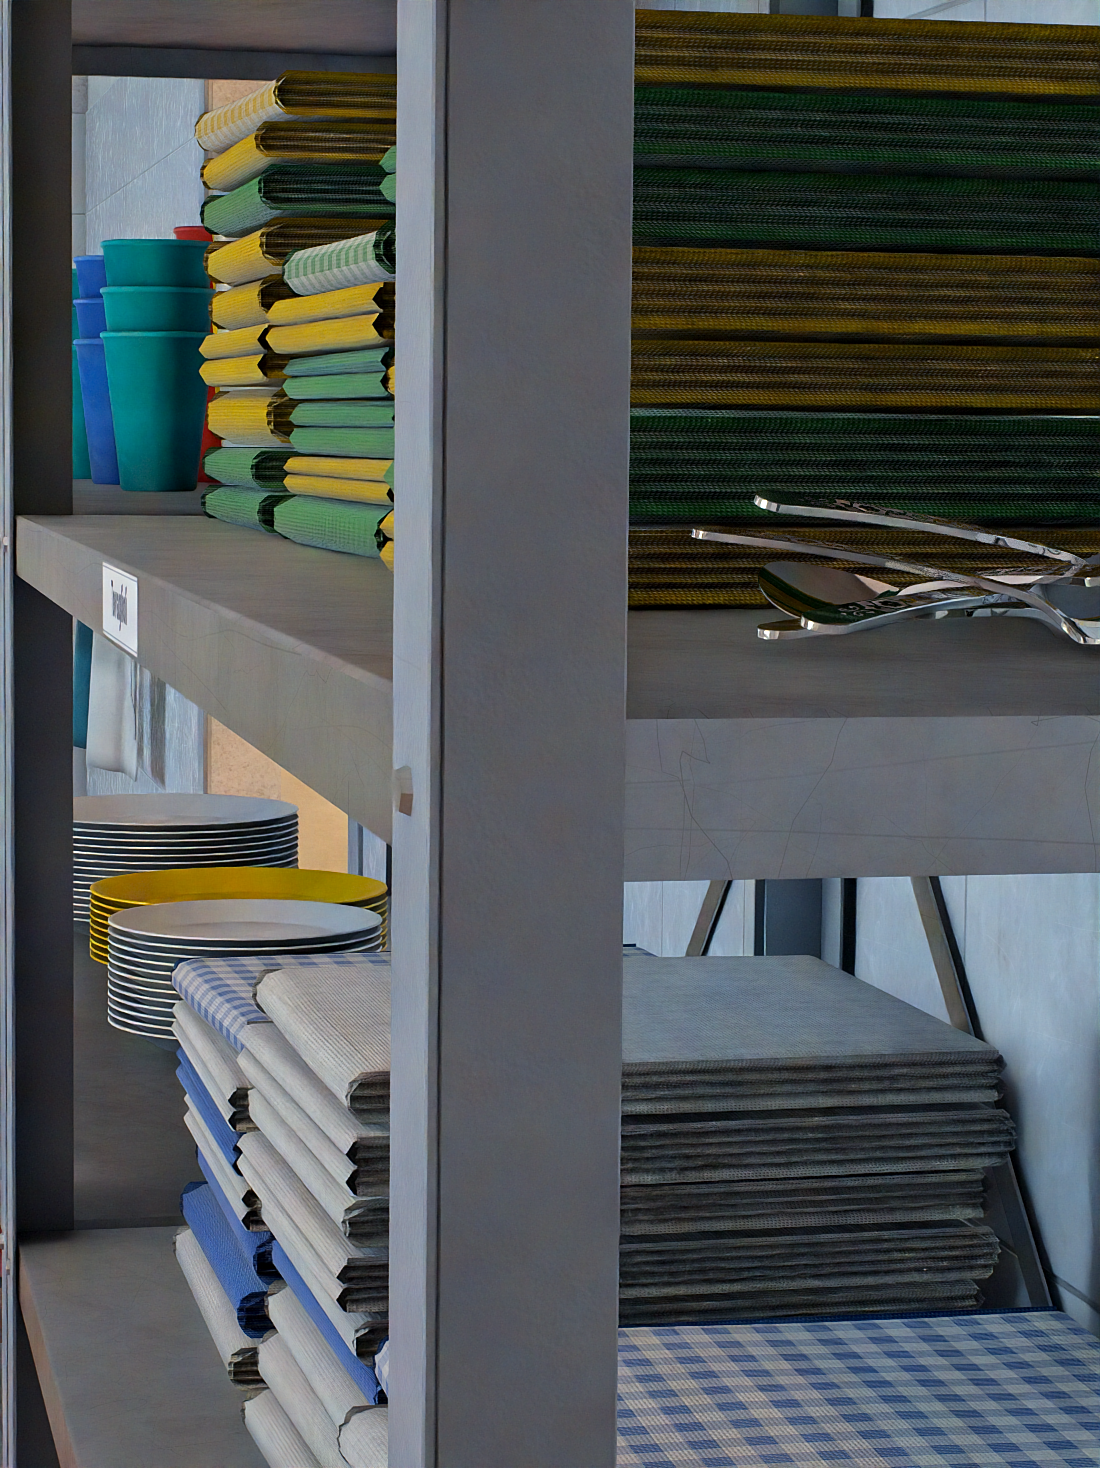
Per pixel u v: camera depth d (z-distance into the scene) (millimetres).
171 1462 1399
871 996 1364
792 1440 1033
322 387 1295
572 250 574
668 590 913
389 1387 620
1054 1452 1026
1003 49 926
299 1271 1326
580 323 575
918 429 930
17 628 1766
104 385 2599
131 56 2970
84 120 6745
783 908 1871
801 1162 1240
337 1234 1241
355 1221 1209
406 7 589
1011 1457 1020
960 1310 1191
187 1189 1710
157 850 2763
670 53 908
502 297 572
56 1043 1790
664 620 863
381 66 3018
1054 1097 1557
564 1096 587
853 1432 1042
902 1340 1153
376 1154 1197
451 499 573
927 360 938
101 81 6442
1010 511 939
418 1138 588
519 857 582
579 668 581
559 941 585
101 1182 1912
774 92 919
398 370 601
